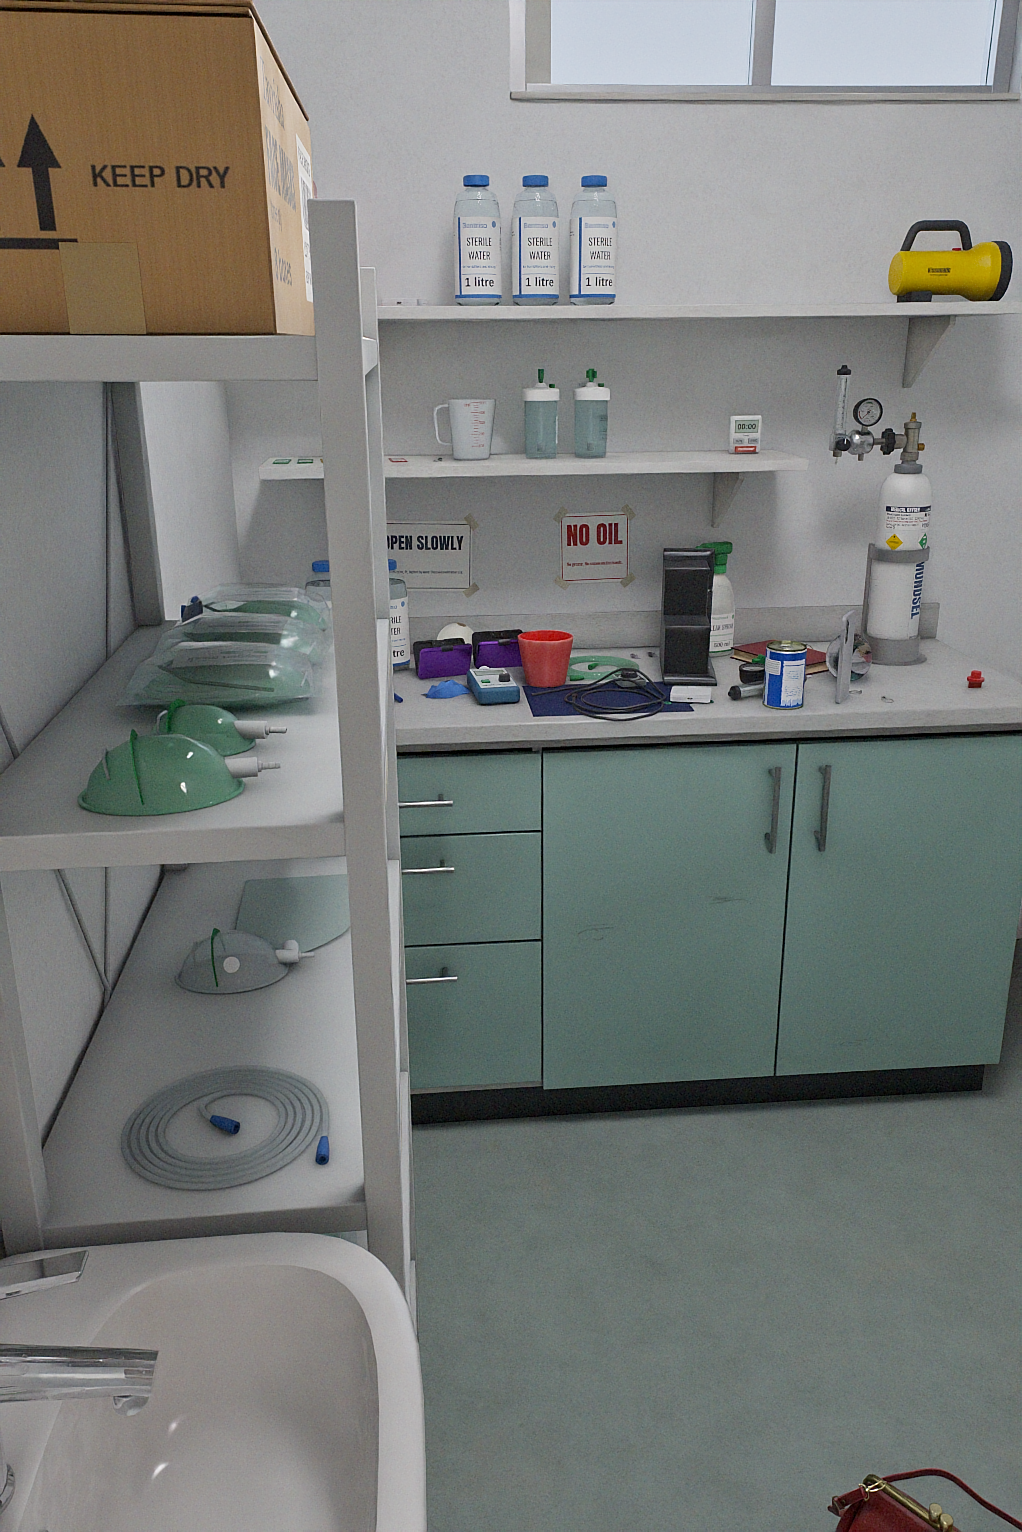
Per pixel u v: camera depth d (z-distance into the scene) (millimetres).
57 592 1215
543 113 2331
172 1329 945
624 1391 1856
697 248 2435
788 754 2233
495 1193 2284
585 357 2481
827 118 2382
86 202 766
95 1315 896
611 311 2229
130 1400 734
